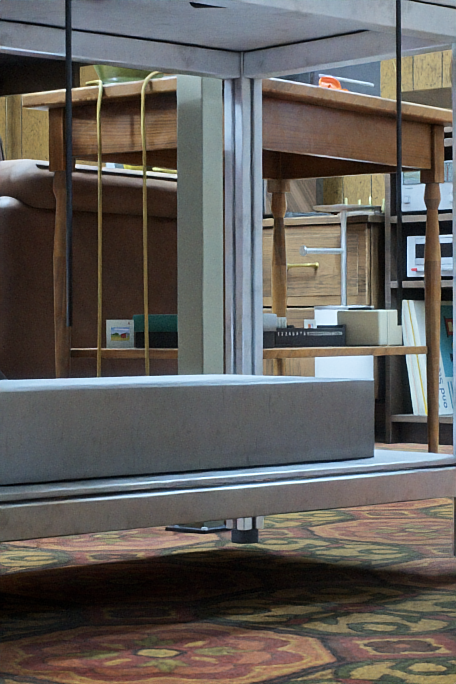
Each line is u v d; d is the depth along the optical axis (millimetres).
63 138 3038
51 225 3183
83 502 1831
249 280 2579
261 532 2723
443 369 4810
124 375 3339
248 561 2387
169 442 2017
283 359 3548
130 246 3352
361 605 2006
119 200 3313
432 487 2191
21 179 3134
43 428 1900
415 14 2168
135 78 3028
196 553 2473
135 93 2890
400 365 4803
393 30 2167
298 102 2979
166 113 2902
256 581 2199
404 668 1635
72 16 2276
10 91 2754
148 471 1997
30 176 3137
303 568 2316
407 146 3248
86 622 1898
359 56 2394
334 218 4823
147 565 2351
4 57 2654
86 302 3256
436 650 1725
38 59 2676
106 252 3299
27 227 3135
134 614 1949
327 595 2082
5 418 1867
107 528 1852
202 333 2721
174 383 2084
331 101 2988
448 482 2211
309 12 2047
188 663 1664
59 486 1862
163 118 2906
